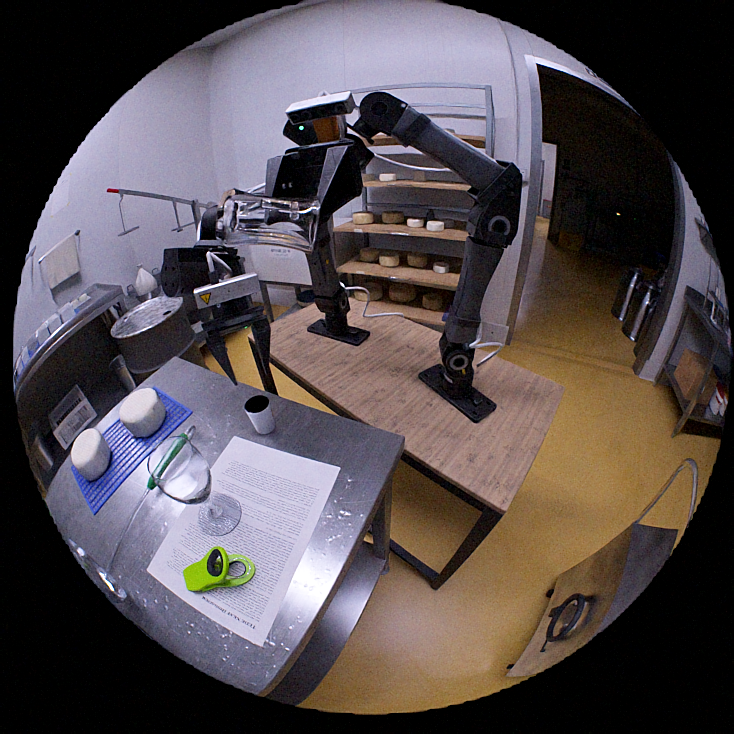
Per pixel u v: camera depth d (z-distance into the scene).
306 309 1.017
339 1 0.862
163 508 0.354
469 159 0.352
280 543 0.333
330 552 0.326
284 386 1.920
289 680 0.435
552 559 0.909
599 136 3.604
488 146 1.061
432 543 1.066
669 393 1.585
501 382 0.672
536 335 2.334
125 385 1.547
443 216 1.880
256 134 1.964
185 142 1.879
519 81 1.102
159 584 0.246
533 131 1.292
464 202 1.766
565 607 0.515
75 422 1.192
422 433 0.562
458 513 1.171
